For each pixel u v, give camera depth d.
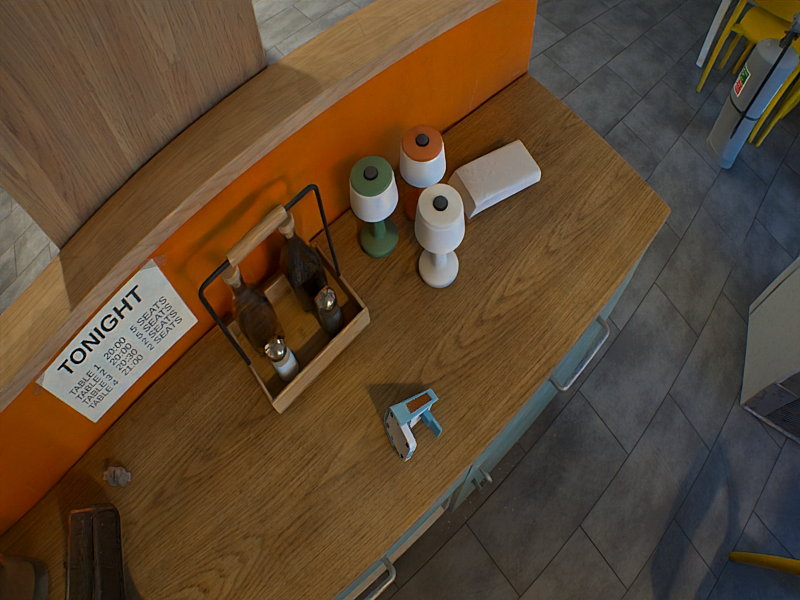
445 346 0.729
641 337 1.647
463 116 0.936
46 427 0.584
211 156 0.597
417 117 0.834
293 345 0.742
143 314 0.636
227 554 0.614
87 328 0.560
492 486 1.481
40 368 0.509
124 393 0.697
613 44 2.420
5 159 0.426
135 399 0.727
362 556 0.608
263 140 0.606
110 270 0.534
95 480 0.664
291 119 0.619
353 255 0.811
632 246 0.779
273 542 0.621
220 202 0.631
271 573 0.602
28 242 2.144
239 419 0.702
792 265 1.336
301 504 0.643
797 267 1.302
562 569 1.339
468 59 0.826
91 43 0.433
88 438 0.679
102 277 0.531
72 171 0.516
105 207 0.583
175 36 0.523
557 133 0.902
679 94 2.229
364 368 0.724
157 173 0.597
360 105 0.714
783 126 2.113
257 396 0.716
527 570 1.353
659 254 1.793
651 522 1.356
